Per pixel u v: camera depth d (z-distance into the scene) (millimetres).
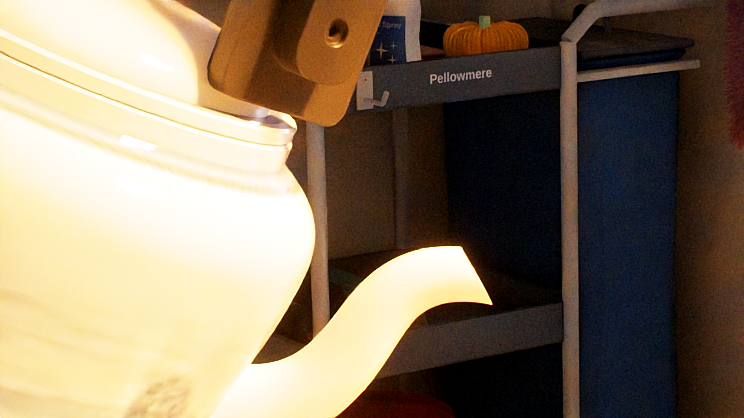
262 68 400
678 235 3354
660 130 3089
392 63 2806
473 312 3158
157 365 393
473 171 3254
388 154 3415
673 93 3093
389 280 427
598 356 3095
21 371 384
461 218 3295
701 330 3339
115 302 381
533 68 2915
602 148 3040
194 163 392
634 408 3147
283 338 2851
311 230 422
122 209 377
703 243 3308
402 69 2804
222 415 427
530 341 2986
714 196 3272
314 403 429
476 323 2932
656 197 3106
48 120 379
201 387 407
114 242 377
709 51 3238
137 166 382
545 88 2932
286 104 406
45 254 375
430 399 3198
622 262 3087
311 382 428
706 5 3050
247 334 407
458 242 3309
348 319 428
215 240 388
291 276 412
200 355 399
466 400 3352
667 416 3180
